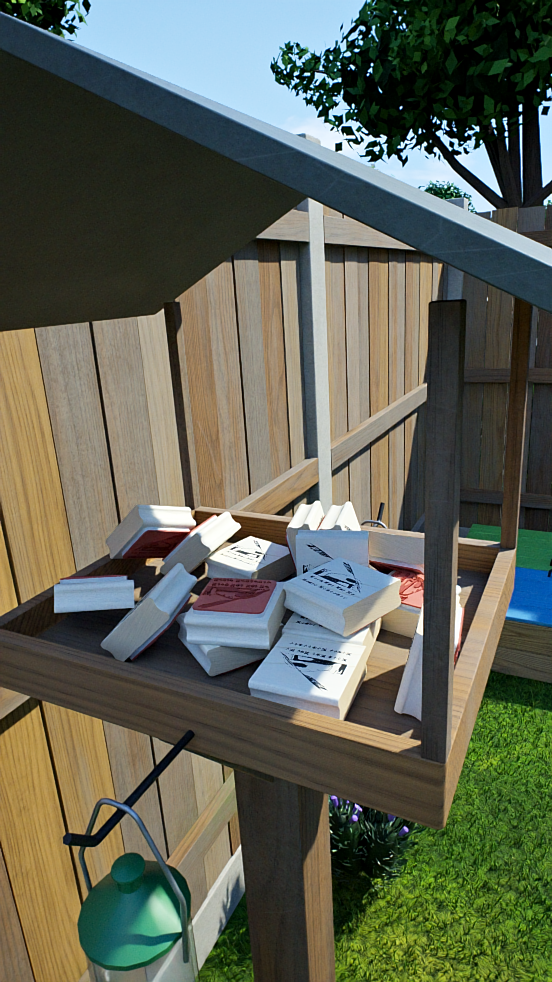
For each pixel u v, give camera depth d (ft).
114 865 1.231
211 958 4.921
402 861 4.971
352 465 6.983
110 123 1.184
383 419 7.536
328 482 6.108
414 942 4.945
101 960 1.167
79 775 3.437
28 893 3.190
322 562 1.819
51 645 1.579
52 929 3.371
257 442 4.934
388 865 4.999
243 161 0.778
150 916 1.206
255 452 4.920
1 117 1.023
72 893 3.488
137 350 3.551
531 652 7.916
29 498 2.954
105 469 3.417
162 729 1.436
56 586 1.672
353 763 1.209
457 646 1.313
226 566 1.972
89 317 2.172
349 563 1.701
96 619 1.879
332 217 5.612
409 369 8.749
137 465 3.642
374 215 0.728
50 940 3.364
